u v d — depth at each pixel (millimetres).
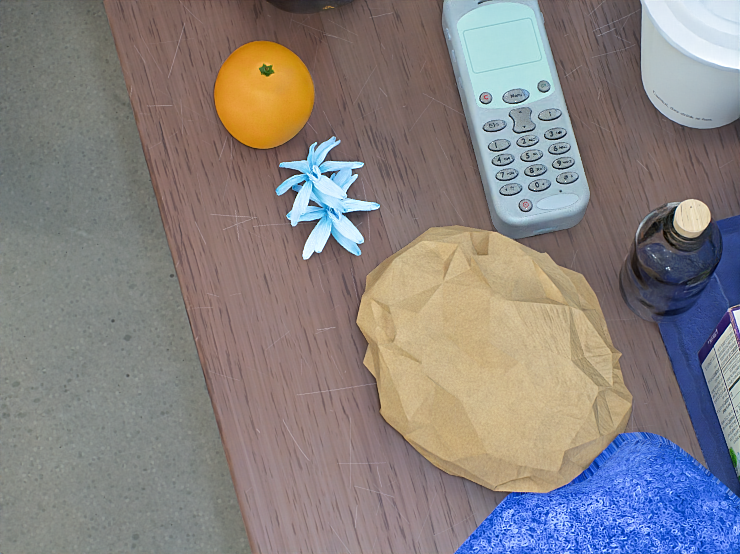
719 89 868
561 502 870
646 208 923
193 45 948
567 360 823
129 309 1678
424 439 843
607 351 840
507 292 829
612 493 871
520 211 898
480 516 875
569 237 918
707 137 935
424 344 829
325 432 887
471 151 932
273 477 880
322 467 882
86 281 1686
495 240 849
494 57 922
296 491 878
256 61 891
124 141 1728
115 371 1660
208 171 927
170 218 919
